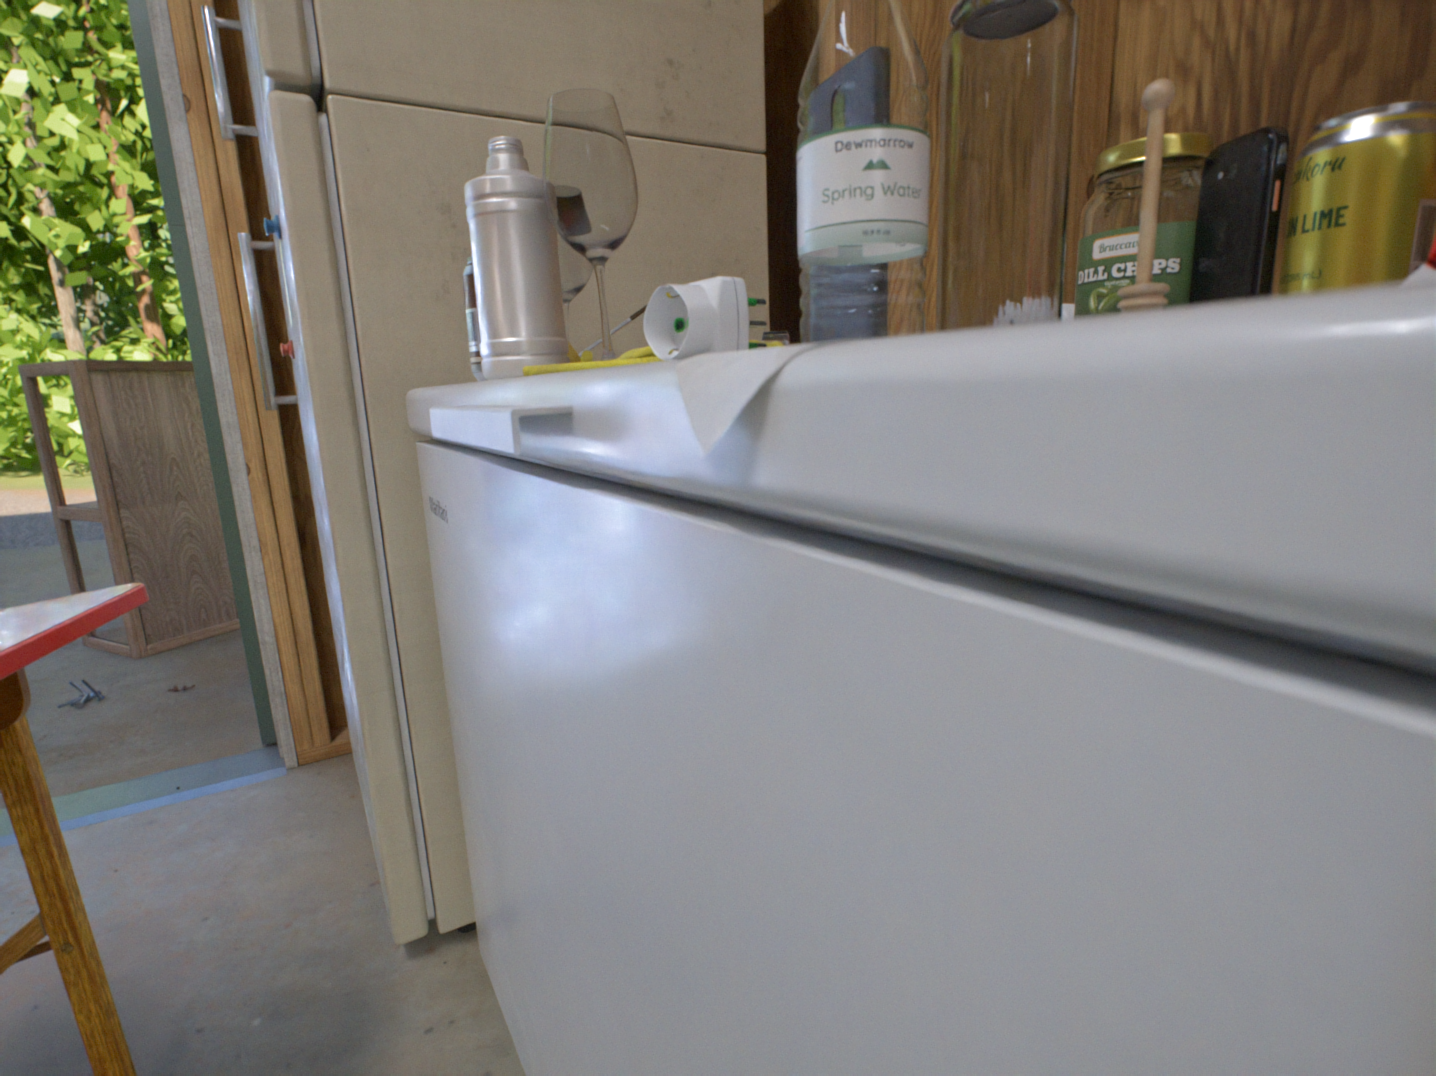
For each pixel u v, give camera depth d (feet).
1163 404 0.434
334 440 3.061
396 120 2.978
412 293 3.117
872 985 0.788
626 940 1.505
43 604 2.383
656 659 1.166
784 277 4.797
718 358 0.890
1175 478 0.434
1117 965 0.527
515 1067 3.057
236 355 5.019
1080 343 0.482
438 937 3.812
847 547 0.795
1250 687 0.426
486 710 2.460
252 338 5.049
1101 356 0.467
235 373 5.033
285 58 2.762
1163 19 2.669
